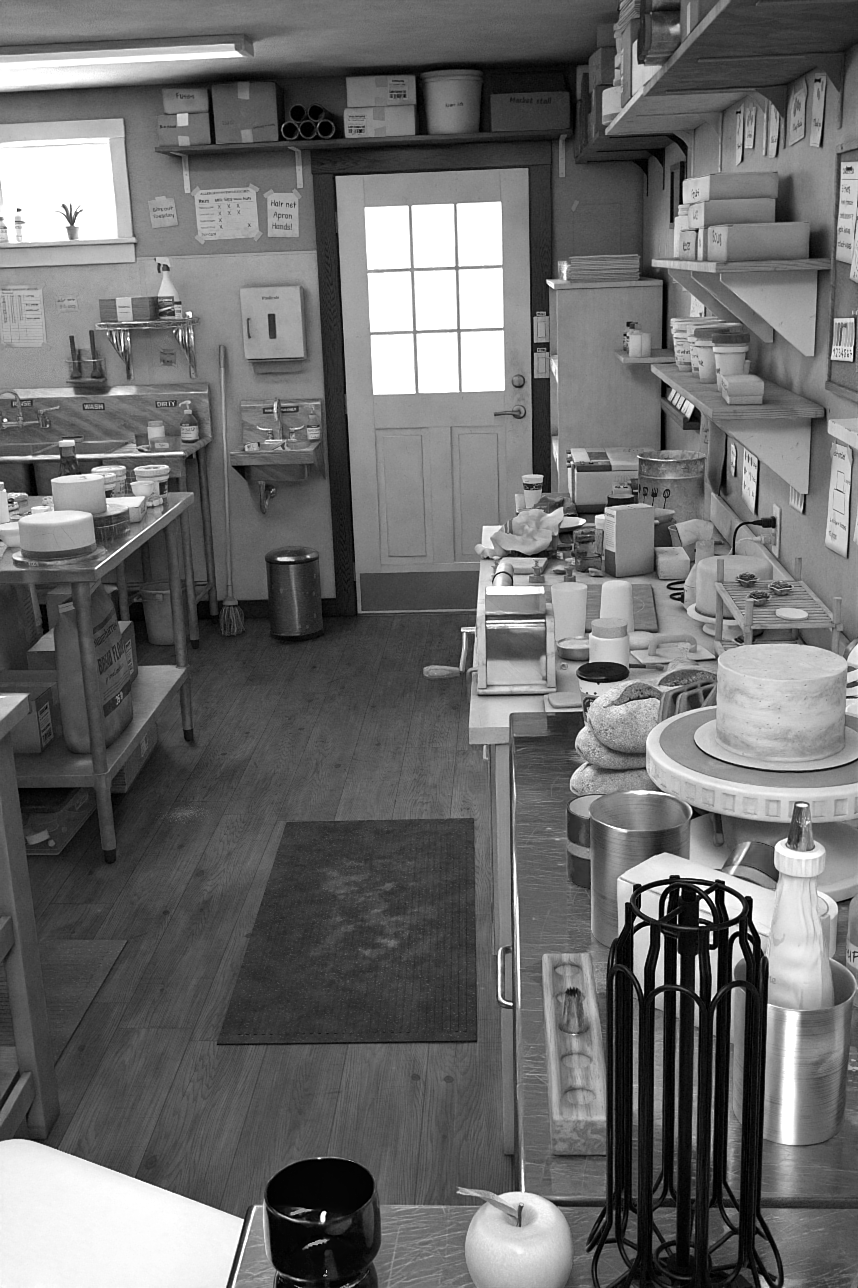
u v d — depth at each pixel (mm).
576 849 1632
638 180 5910
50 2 3996
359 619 6470
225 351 6221
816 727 1559
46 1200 1529
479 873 3776
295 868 3841
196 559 6507
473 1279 978
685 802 1504
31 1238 1467
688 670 1936
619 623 2494
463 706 5172
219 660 5891
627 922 893
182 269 6128
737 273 2672
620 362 5187
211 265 6116
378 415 6267
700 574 2811
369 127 5670
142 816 4254
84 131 5969
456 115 5642
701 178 2958
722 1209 987
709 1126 875
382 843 3983
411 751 4724
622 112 3780
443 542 6418
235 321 6180
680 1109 930
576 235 5989
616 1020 911
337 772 4557
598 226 5973
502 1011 2507
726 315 3542
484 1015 3071
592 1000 1320
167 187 6035
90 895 3732
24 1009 2608
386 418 6269
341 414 6255
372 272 6094
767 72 2687
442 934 3434
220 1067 2911
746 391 2707
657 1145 1165
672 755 1612
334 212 6007
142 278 6148
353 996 3164
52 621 6087
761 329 3113
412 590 6491
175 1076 2885
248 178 6003
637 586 3230
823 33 2205
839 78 2447
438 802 4275
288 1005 3136
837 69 2443
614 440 5272
